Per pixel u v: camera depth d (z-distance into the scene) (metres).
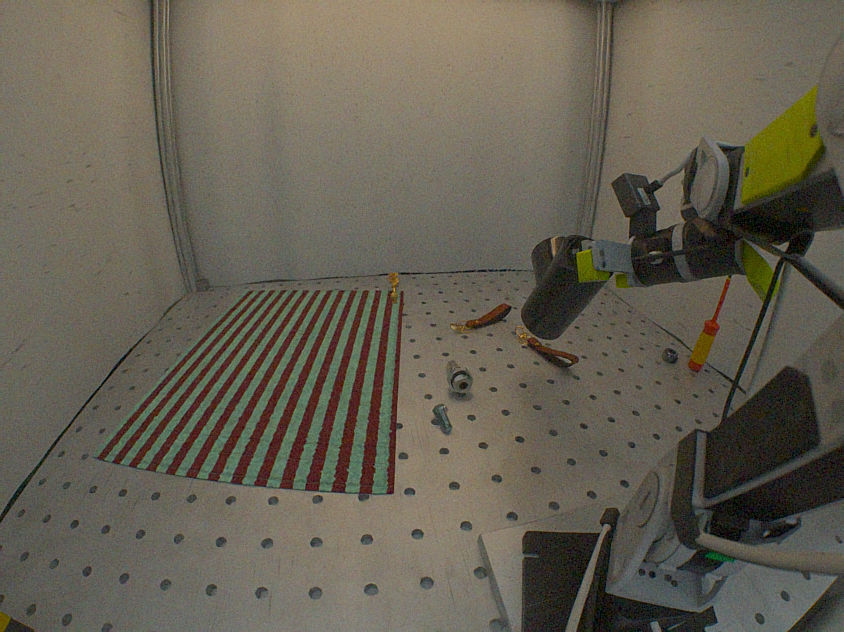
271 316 0.694
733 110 0.423
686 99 0.517
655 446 0.386
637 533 0.167
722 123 0.455
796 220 0.126
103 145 0.441
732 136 0.441
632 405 0.464
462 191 0.861
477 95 0.750
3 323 0.259
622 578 0.159
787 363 0.383
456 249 0.934
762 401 0.099
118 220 0.513
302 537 0.287
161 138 0.618
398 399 0.484
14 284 0.278
